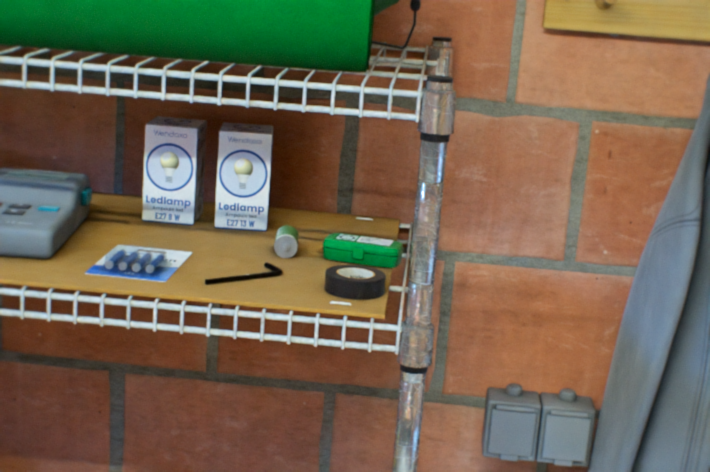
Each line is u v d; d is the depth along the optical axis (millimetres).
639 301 1565
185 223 1510
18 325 1726
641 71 1581
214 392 1728
